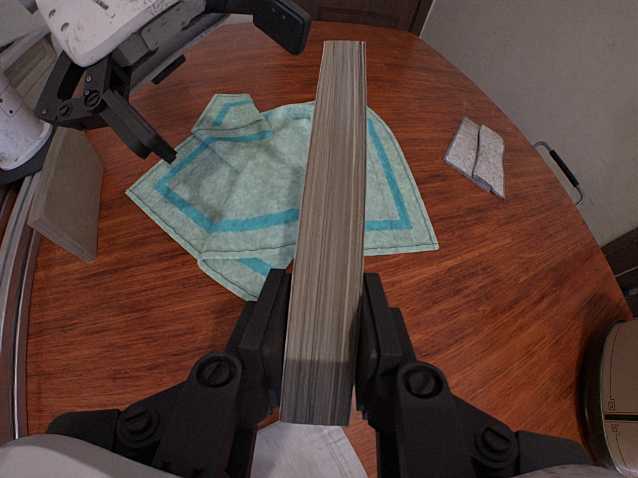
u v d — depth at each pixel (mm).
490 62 1055
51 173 181
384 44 667
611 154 630
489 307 292
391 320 63
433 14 1262
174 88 428
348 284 78
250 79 460
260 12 107
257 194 301
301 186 306
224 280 263
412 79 558
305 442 200
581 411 219
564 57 674
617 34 441
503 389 241
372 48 630
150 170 321
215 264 270
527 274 326
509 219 374
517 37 840
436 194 370
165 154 102
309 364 72
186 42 121
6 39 556
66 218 198
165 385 206
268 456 188
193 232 286
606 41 488
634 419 142
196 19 117
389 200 346
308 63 521
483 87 1170
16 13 505
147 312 237
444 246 327
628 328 215
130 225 280
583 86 650
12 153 231
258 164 314
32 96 648
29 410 150
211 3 109
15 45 518
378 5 1201
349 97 100
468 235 342
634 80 454
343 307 76
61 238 192
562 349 272
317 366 72
